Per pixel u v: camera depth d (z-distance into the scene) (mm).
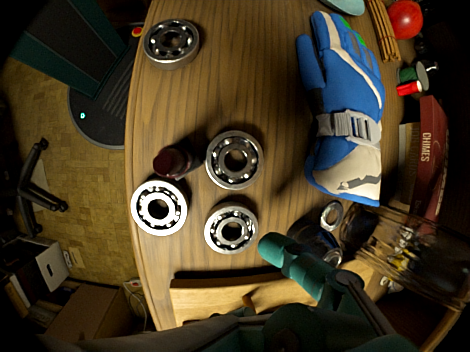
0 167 460
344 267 168
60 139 596
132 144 120
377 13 137
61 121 583
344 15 145
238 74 130
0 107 374
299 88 144
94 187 681
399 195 195
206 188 137
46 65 190
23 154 523
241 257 154
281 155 148
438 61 183
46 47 162
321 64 125
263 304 146
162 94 119
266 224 155
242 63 129
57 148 596
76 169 643
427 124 131
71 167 634
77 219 670
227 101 131
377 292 251
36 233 551
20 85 442
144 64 111
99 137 458
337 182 111
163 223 119
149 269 135
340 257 115
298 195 158
